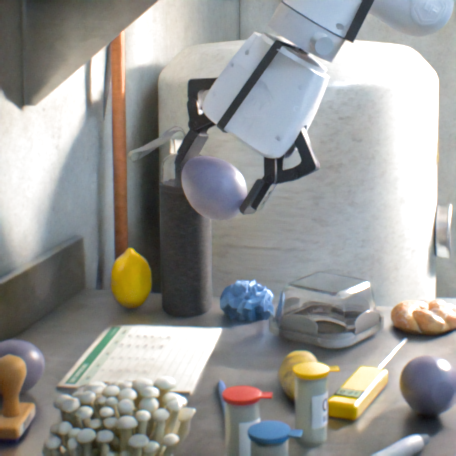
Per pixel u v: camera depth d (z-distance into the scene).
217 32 2.168
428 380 0.932
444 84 2.284
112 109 1.458
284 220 1.456
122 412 0.794
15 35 1.213
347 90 1.453
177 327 1.221
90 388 0.829
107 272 1.530
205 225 1.277
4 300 1.160
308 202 1.454
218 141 1.480
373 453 0.873
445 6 0.954
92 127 1.465
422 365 0.946
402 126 1.509
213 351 1.145
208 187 0.949
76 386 1.021
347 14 0.929
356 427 0.930
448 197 2.301
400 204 1.516
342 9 0.924
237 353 1.138
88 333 1.207
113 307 1.317
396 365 1.098
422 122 1.552
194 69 1.525
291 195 1.453
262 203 0.967
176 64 1.585
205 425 0.934
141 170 1.684
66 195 1.373
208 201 0.949
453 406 0.979
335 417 0.952
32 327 1.227
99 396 0.849
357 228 1.475
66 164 1.372
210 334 1.195
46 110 1.305
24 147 1.242
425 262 1.586
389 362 1.108
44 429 0.920
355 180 1.468
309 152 0.945
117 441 0.803
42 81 1.236
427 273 1.596
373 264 1.491
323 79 0.940
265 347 1.160
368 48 1.534
